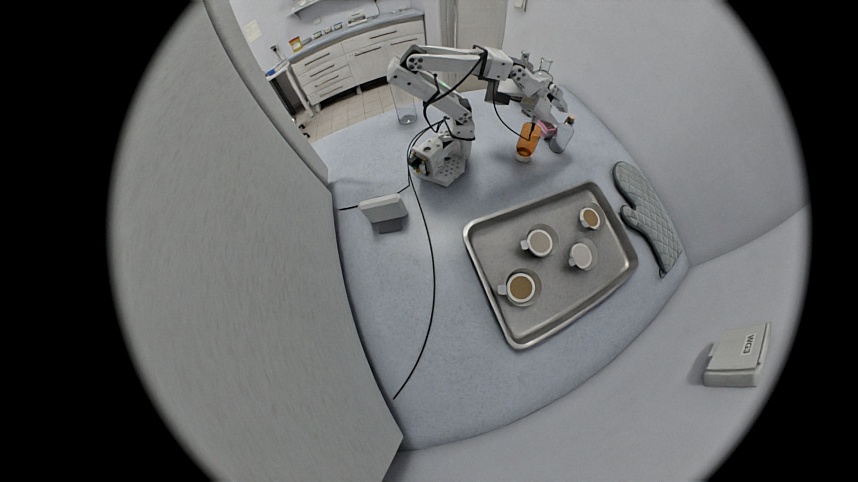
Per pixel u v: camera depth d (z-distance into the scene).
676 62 0.155
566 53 0.457
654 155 0.359
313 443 0.070
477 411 0.235
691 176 0.263
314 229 0.247
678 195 0.320
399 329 0.286
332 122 1.774
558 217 0.356
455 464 0.153
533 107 0.265
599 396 0.185
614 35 0.262
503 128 0.444
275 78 1.355
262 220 0.140
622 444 0.077
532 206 0.346
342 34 1.144
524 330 0.284
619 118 0.420
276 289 0.134
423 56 0.175
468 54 0.202
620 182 0.371
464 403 0.241
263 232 0.138
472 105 0.479
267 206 0.151
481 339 0.281
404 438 0.209
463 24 1.144
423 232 0.345
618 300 0.295
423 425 0.223
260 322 0.098
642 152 0.395
